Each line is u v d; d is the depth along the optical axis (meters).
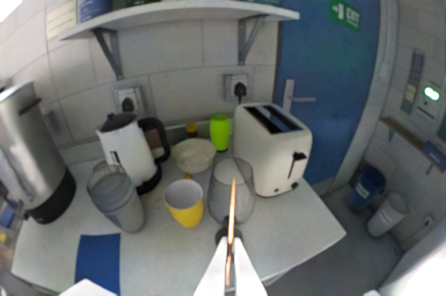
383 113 1.071
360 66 0.746
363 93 0.883
